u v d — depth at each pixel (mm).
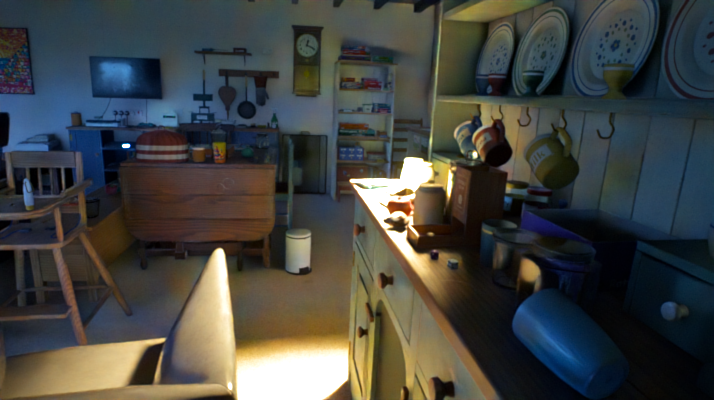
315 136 5038
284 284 2716
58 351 1152
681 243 629
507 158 1118
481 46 1515
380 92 4983
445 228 1001
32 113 4570
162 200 2656
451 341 607
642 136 834
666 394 473
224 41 4656
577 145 1030
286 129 4974
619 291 739
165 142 2623
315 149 5075
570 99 801
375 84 4658
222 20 4601
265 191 2728
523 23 1271
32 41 4400
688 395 471
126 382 1015
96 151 4391
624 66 727
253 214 2754
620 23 878
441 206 1053
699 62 687
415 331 853
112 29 4478
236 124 4887
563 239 633
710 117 524
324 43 4798
